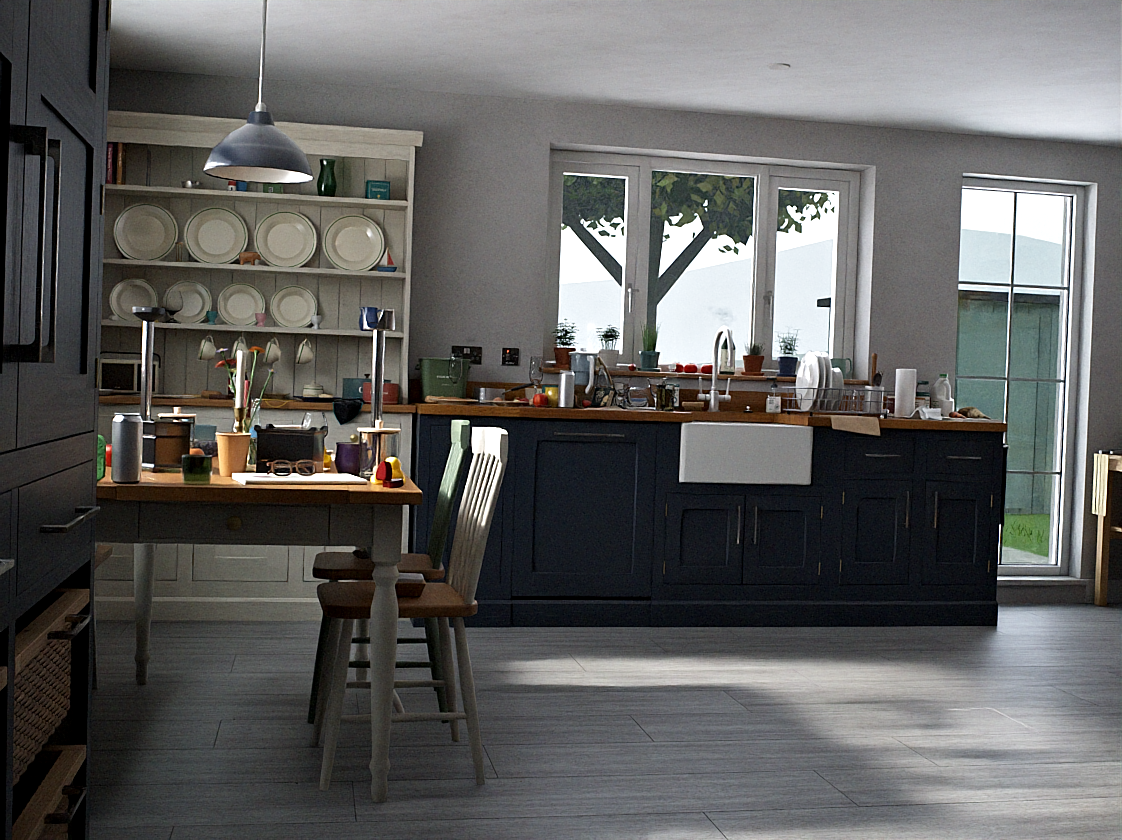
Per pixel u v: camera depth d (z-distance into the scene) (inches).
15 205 63.77
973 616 227.91
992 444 228.48
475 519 134.13
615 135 237.75
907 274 249.51
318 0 177.26
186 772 128.60
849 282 254.81
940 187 250.30
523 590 213.18
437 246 232.15
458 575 136.56
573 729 150.46
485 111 233.07
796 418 225.79
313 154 219.20
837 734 152.13
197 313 221.91
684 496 217.95
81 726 89.42
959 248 251.43
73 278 81.64
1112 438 259.02
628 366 242.44
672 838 114.89
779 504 221.21
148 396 152.26
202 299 222.56
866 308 249.98
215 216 222.82
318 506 119.67
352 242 227.17
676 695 168.99
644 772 134.51
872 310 248.35
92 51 85.00
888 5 170.18
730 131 241.91
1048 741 151.77
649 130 238.95
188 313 221.68
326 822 115.78
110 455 133.80
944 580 227.49
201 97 223.60
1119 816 124.64
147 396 152.19
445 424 209.93
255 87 225.29
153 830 111.85
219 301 222.66
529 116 234.62
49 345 67.35
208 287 223.43
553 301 244.13
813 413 245.93
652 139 239.11
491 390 227.46
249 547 210.41
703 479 217.80
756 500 220.40
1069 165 255.45
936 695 173.75
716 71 209.40
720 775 134.34
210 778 127.01
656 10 176.63
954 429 225.93
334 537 119.81
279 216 224.74
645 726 152.91
